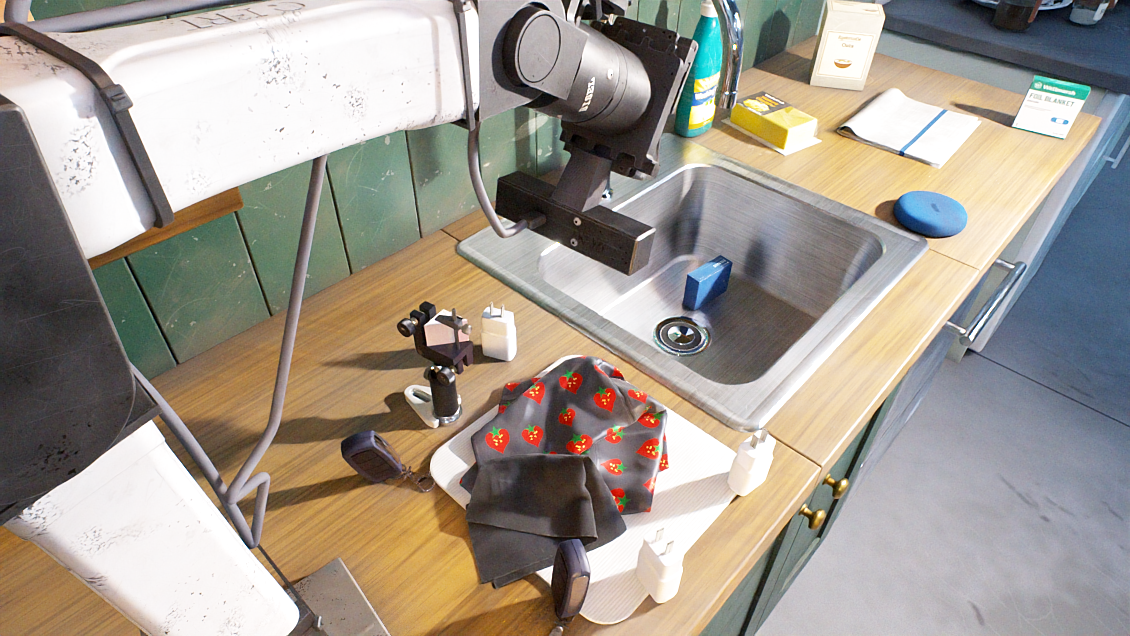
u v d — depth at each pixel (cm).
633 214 106.9
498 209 53.2
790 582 141.1
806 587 157.4
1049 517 172.5
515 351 79.8
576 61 36.8
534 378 75.6
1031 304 233.8
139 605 31.1
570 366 74.3
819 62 134.6
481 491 64.4
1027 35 167.5
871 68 145.1
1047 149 120.2
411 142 87.2
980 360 213.3
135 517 28.8
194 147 24.2
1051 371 210.4
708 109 118.5
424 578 59.7
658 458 67.6
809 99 133.1
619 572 60.0
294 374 77.0
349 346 80.4
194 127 23.9
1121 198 285.9
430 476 66.5
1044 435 191.8
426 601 58.2
